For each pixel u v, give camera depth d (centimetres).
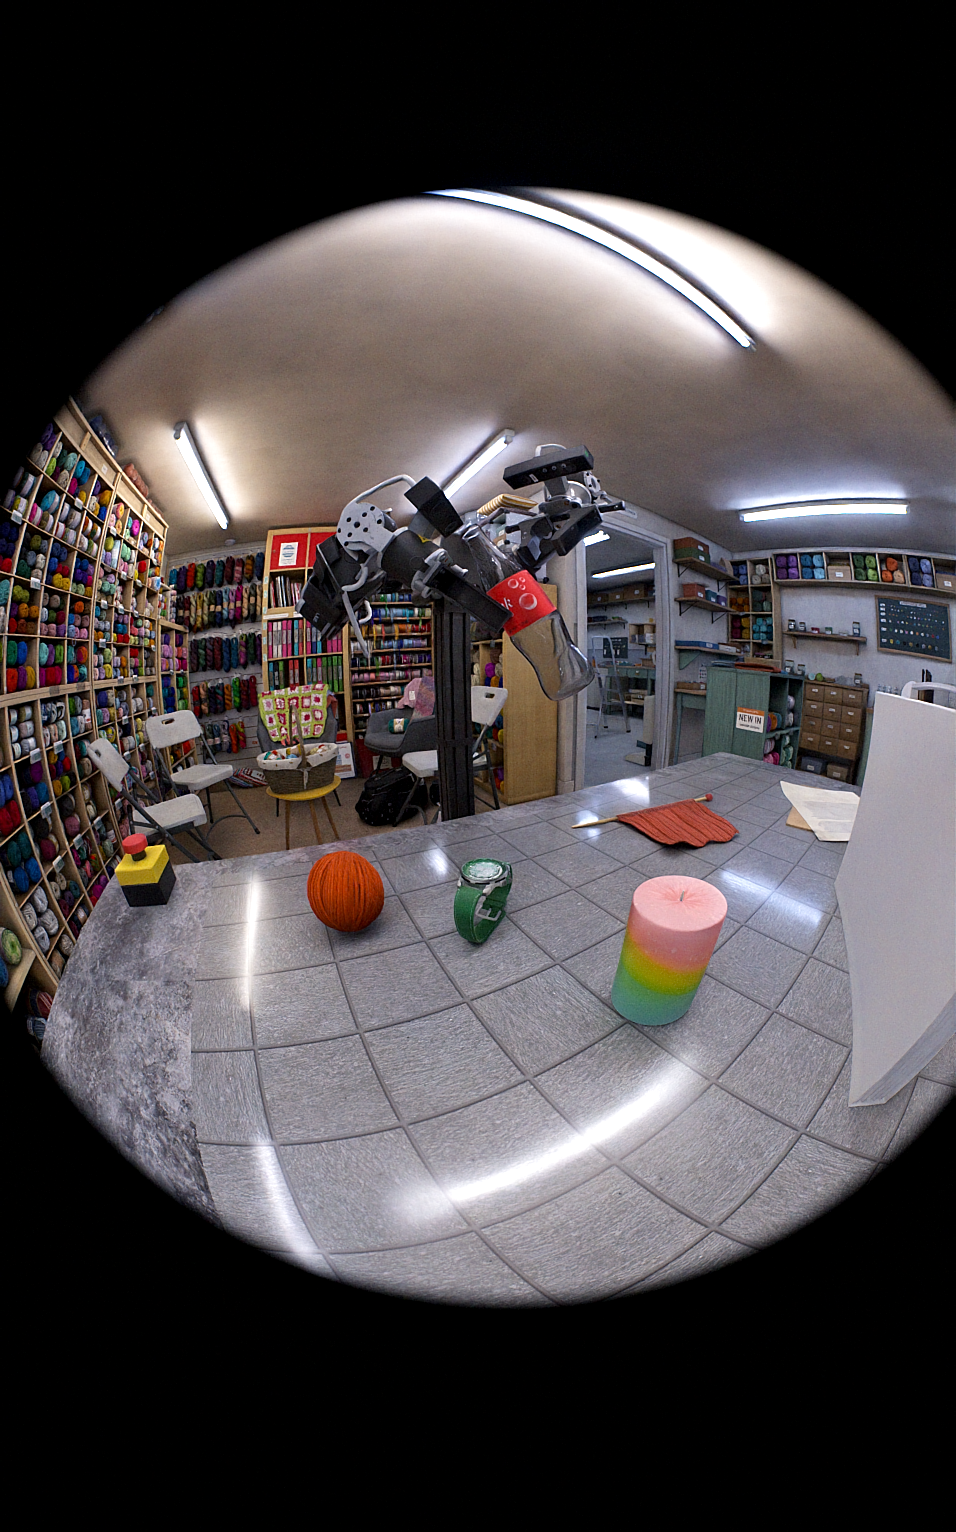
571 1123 13.8
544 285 46.5
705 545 276.2
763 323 36.2
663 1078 16.2
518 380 109.2
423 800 250.0
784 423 95.5
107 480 57.9
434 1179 9.4
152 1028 12.9
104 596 93.9
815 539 227.5
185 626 225.6
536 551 43.3
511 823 59.4
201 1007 17.7
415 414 132.8
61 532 40.4
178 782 155.4
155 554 146.8
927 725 15.4
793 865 39.8
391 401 117.5
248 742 306.2
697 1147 9.9
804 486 149.2
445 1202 7.8
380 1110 14.1
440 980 27.1
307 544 292.0
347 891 29.5
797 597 280.3
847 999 16.7
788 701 163.7
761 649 331.5
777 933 28.2
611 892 39.9
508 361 94.6
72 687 75.1
